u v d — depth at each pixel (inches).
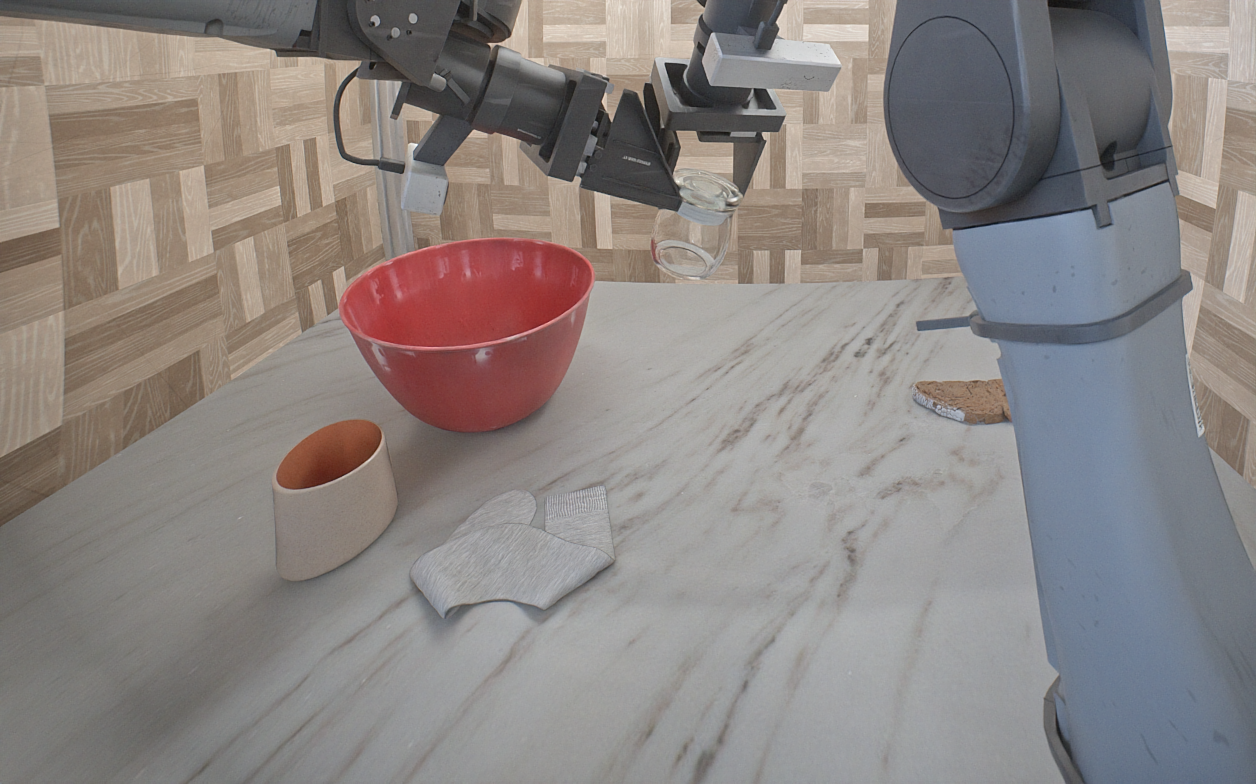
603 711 10.21
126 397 17.05
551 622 11.92
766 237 34.96
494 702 10.38
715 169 34.59
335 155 28.70
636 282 35.00
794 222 34.93
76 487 16.09
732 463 18.85
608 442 19.72
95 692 11.65
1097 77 5.54
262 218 22.69
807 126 34.52
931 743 9.76
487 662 11.02
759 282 35.16
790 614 12.39
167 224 18.05
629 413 21.70
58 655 12.38
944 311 30.70
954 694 10.44
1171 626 4.01
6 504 15.43
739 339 28.24
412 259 23.93
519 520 15.13
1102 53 5.76
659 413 21.82
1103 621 4.37
